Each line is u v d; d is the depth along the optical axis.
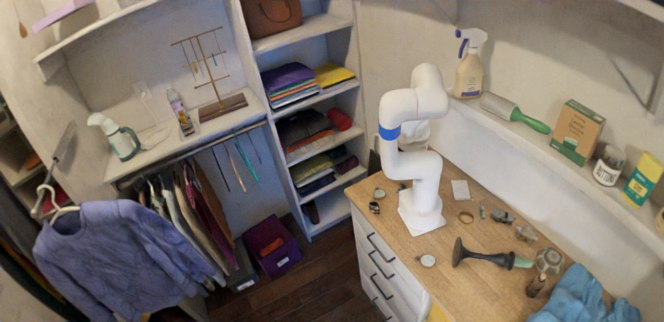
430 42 0.994
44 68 0.816
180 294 1.135
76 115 1.062
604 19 0.427
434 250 0.883
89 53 1.110
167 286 1.071
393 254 0.975
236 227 2.152
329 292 1.783
